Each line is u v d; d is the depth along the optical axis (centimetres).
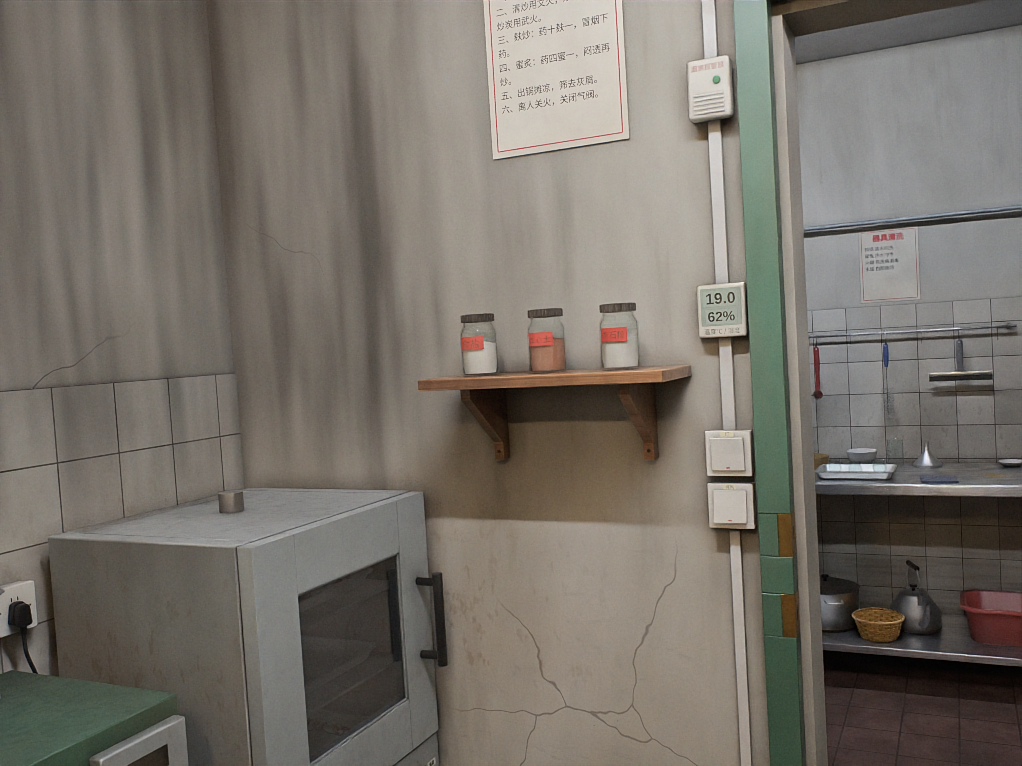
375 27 206.5
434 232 203.6
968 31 400.0
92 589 171.9
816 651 181.0
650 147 181.8
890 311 424.1
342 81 211.2
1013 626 371.9
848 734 348.0
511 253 196.0
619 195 185.1
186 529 174.9
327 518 178.9
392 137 206.5
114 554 168.9
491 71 194.8
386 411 212.0
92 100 195.3
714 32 173.7
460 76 198.4
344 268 214.3
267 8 218.7
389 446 212.3
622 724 192.3
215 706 160.8
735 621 179.6
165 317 211.2
